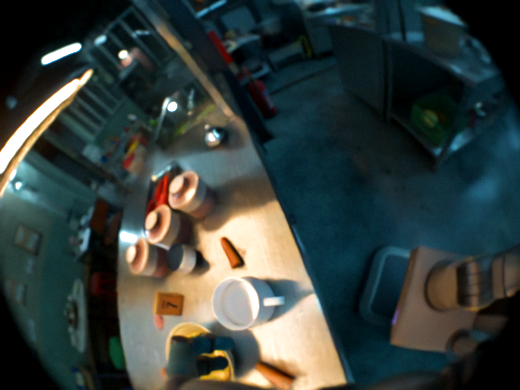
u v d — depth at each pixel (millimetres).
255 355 278
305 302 294
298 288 311
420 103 905
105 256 2400
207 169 574
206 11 3006
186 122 910
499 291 86
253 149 521
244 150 536
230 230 432
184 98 1088
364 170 1262
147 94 2804
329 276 1069
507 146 546
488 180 672
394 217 1027
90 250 1436
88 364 1033
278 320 297
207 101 852
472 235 667
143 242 424
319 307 280
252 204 437
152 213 419
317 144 1556
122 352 945
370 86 1195
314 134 1621
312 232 1248
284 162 1622
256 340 293
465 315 208
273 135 1832
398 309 355
